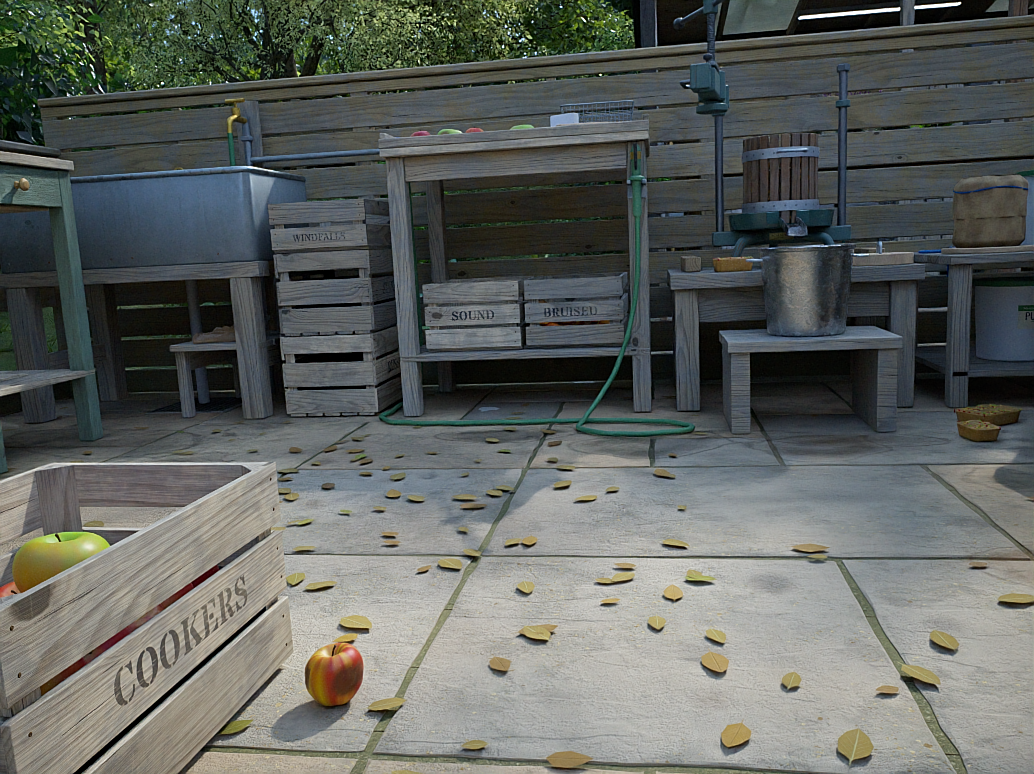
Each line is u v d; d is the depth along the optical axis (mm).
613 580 1344
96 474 1129
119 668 787
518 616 1243
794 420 2469
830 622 1175
